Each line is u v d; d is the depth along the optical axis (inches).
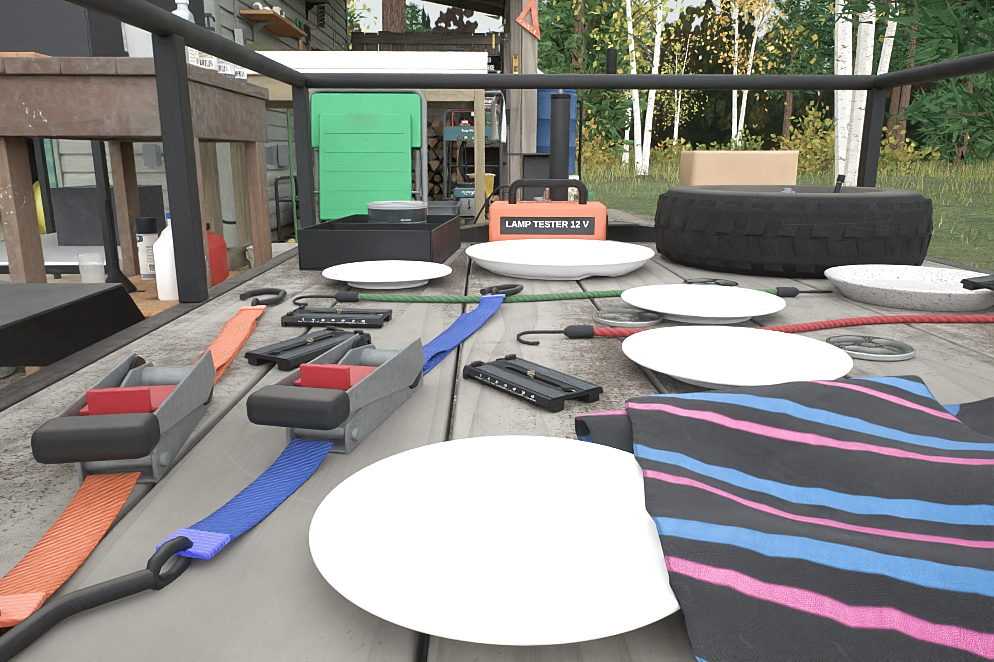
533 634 8.95
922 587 9.90
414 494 13.39
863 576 10.11
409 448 16.50
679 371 20.07
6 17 94.10
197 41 32.83
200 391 17.55
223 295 34.55
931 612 9.58
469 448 14.83
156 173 165.84
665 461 13.85
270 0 199.82
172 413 15.20
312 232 41.72
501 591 10.56
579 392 19.17
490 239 49.12
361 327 28.20
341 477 15.00
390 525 12.34
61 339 30.98
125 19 26.68
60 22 94.36
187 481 14.81
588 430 16.18
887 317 28.81
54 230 141.37
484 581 10.81
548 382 20.17
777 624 9.50
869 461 14.19
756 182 116.60
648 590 10.01
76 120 69.16
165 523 13.11
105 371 22.39
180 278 32.59
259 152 95.19
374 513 12.43
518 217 48.61
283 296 33.18
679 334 24.61
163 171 165.31
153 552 12.15
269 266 43.89
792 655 9.12
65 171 164.79
